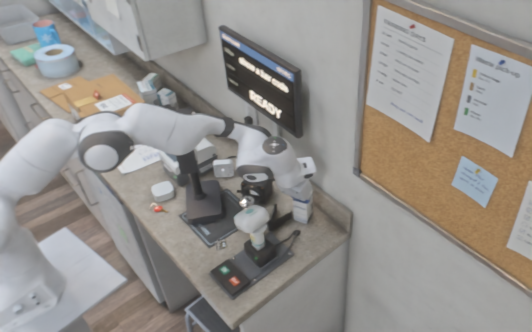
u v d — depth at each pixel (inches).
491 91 36.48
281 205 65.31
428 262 53.51
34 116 99.55
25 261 46.69
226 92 71.72
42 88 84.16
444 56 38.20
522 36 33.27
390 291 62.65
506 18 33.54
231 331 76.57
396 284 60.73
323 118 55.89
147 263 79.81
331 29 47.72
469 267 48.70
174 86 84.11
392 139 47.62
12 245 43.86
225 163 67.49
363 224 60.03
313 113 56.97
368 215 58.23
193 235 59.94
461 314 53.38
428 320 59.02
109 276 53.66
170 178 68.01
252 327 55.15
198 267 56.12
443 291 53.92
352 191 58.44
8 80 101.48
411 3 37.92
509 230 41.62
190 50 74.36
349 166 56.44
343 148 55.66
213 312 79.04
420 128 43.72
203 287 53.98
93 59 93.73
